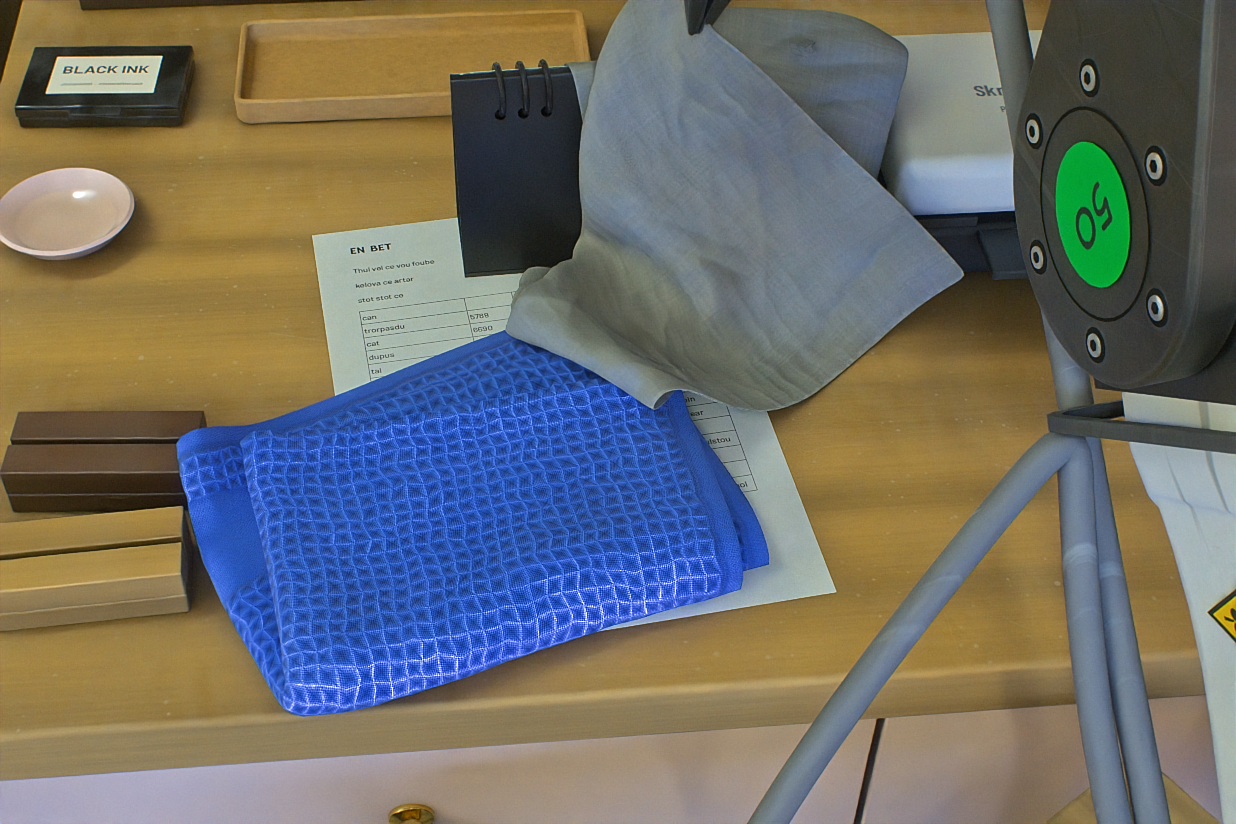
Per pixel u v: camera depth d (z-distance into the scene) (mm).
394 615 579
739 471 660
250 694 584
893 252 699
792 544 635
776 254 707
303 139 802
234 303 722
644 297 710
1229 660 325
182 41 856
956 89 731
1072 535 344
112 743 578
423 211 767
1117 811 352
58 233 744
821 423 680
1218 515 310
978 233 719
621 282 716
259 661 583
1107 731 350
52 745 576
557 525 608
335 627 574
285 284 731
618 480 626
